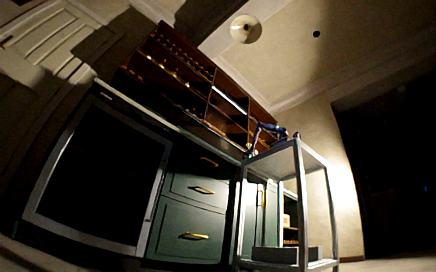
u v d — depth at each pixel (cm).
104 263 56.9
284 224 185.9
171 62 199.2
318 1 190.4
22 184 72.0
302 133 293.3
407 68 181.6
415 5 136.8
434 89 200.8
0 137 67.6
